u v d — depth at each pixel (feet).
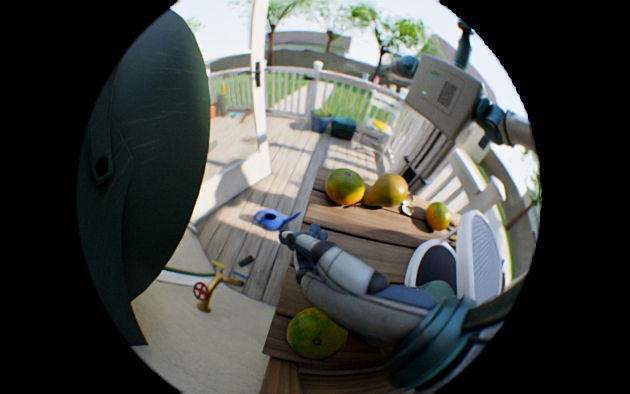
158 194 0.335
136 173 0.216
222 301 1.474
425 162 1.678
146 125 0.202
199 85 0.344
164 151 0.321
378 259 0.741
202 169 0.568
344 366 0.378
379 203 0.869
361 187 0.814
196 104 0.384
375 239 0.821
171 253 0.418
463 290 0.230
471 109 0.479
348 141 6.576
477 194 1.250
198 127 0.453
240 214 3.705
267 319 1.501
